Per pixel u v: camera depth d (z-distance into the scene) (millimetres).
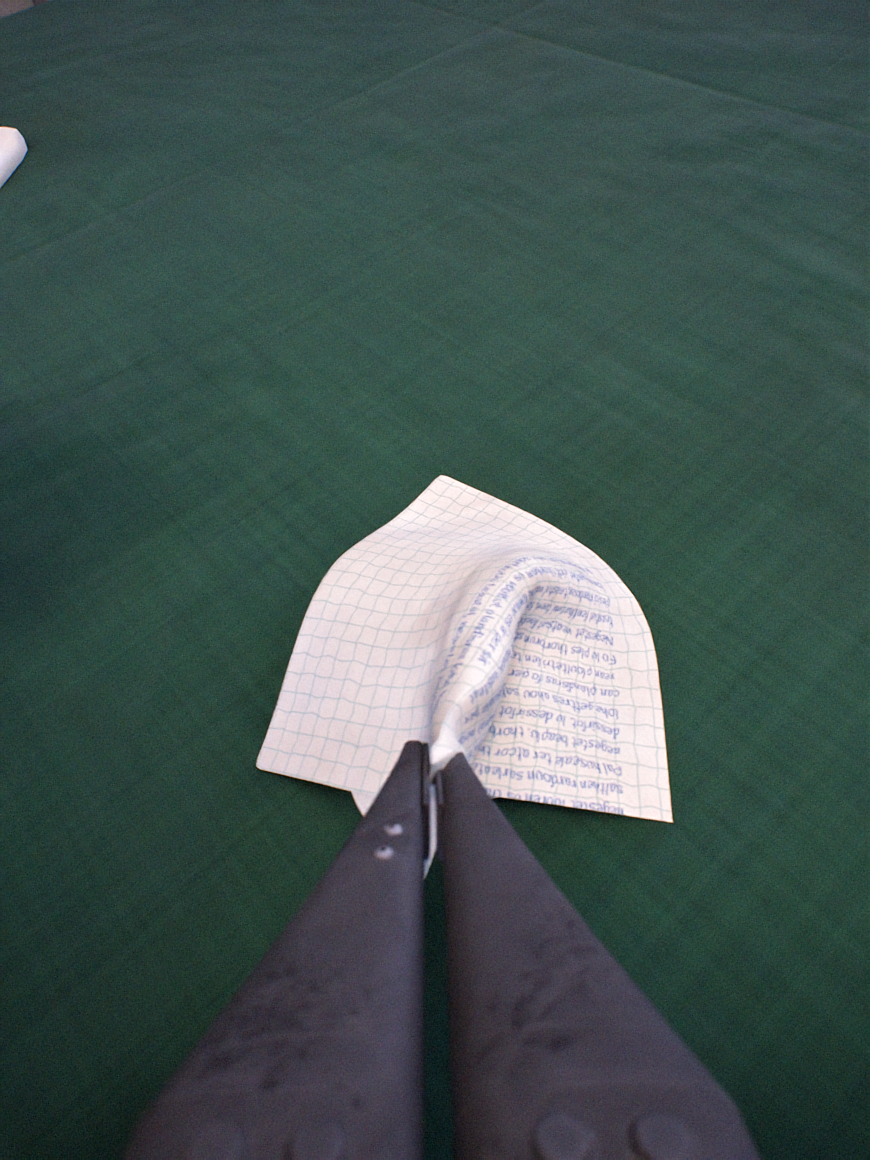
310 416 265
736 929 156
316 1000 76
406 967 82
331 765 174
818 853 163
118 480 257
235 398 276
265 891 171
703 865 164
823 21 403
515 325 283
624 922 159
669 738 182
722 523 218
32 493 257
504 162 356
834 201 306
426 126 386
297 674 195
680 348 265
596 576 203
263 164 381
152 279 329
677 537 217
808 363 253
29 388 292
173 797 187
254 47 473
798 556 208
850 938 153
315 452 254
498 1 473
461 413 258
